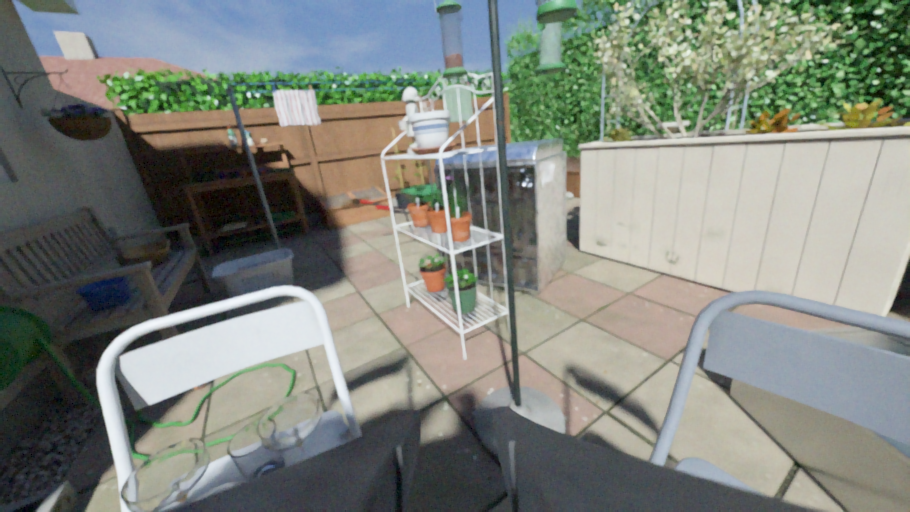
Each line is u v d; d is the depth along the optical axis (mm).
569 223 3613
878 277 1412
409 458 67
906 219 1311
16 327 1249
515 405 1181
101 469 1241
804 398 485
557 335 1714
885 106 2933
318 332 774
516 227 2035
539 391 1321
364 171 5367
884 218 1357
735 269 1850
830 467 888
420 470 1094
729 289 1901
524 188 1920
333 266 3138
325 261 3310
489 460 1101
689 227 1996
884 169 1324
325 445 702
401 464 58
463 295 1673
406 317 2064
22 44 2366
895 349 1012
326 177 5075
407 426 72
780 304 472
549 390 1363
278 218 4370
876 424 434
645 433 1130
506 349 1651
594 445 53
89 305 1661
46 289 1456
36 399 1586
